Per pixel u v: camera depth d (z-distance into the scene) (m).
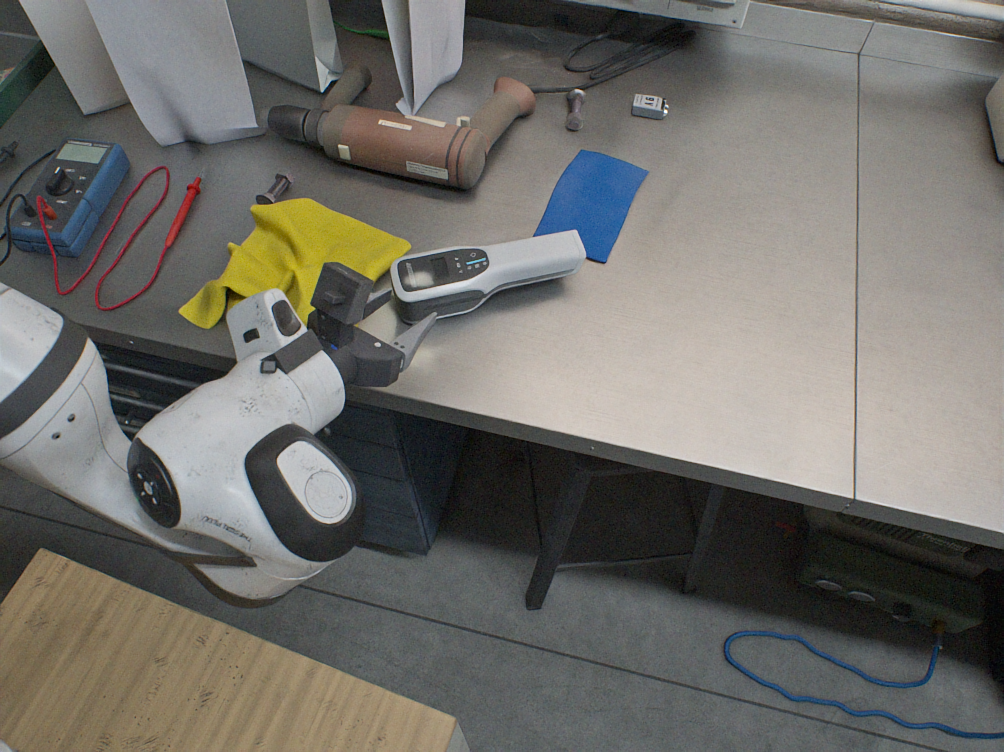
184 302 0.879
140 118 0.949
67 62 0.975
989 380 0.841
